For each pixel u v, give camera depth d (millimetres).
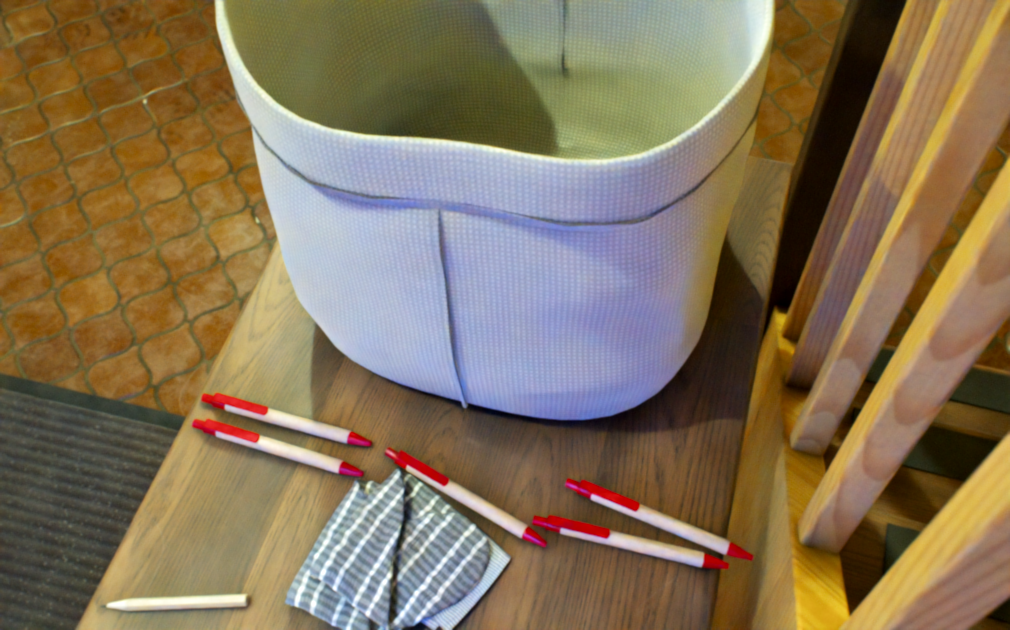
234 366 806
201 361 1544
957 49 581
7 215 1702
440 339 677
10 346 1568
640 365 686
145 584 716
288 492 748
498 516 721
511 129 919
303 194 627
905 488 1008
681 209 570
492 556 710
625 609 695
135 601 703
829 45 1848
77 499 1422
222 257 1643
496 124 920
